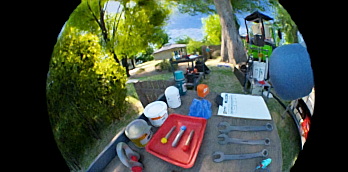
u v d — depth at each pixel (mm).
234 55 4379
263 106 303
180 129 316
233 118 322
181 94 581
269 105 1034
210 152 220
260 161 110
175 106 480
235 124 290
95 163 111
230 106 389
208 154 215
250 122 268
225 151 206
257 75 1181
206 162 191
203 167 178
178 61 1838
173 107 482
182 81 541
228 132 269
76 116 576
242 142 204
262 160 108
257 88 1249
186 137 294
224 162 172
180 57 2169
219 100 430
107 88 1242
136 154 211
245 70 2408
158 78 4071
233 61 4491
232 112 348
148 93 1416
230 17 3421
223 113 360
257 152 145
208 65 4903
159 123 361
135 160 190
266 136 173
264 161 90
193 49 7070
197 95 565
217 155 203
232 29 3823
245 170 116
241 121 292
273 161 70
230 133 262
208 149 232
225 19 3704
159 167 195
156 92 1235
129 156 196
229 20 3581
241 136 232
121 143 180
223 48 4952
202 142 263
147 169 186
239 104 382
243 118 297
